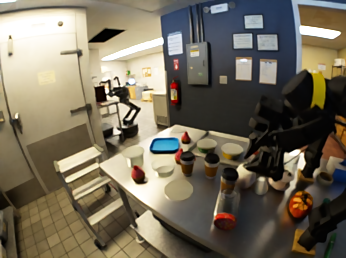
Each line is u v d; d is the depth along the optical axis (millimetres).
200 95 2355
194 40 2058
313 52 2749
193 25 1962
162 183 600
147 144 951
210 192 526
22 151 1256
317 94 140
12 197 1124
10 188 1113
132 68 8395
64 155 1687
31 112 1270
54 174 1593
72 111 1677
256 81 1701
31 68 1156
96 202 1498
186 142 908
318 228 177
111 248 983
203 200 494
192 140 959
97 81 4458
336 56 2205
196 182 589
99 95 2920
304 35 2185
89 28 2265
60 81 1479
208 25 1818
